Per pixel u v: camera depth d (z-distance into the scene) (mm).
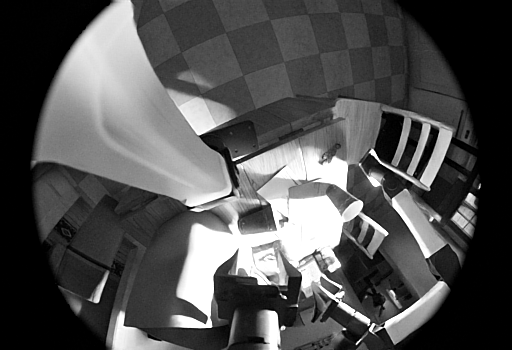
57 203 660
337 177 440
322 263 826
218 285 169
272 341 99
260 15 645
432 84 749
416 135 1199
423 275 1137
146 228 383
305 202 457
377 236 673
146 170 66
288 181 398
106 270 649
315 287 354
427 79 778
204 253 298
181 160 81
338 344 235
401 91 1096
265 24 683
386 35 760
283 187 405
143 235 395
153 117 55
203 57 731
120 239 887
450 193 548
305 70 890
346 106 629
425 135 476
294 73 892
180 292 188
